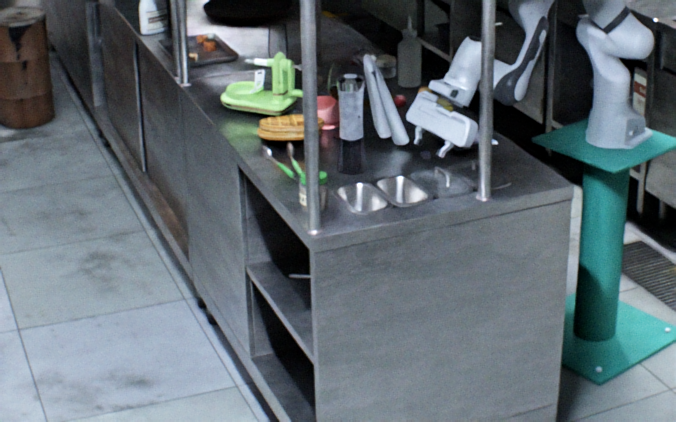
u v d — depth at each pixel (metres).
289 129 3.168
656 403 3.472
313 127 2.630
